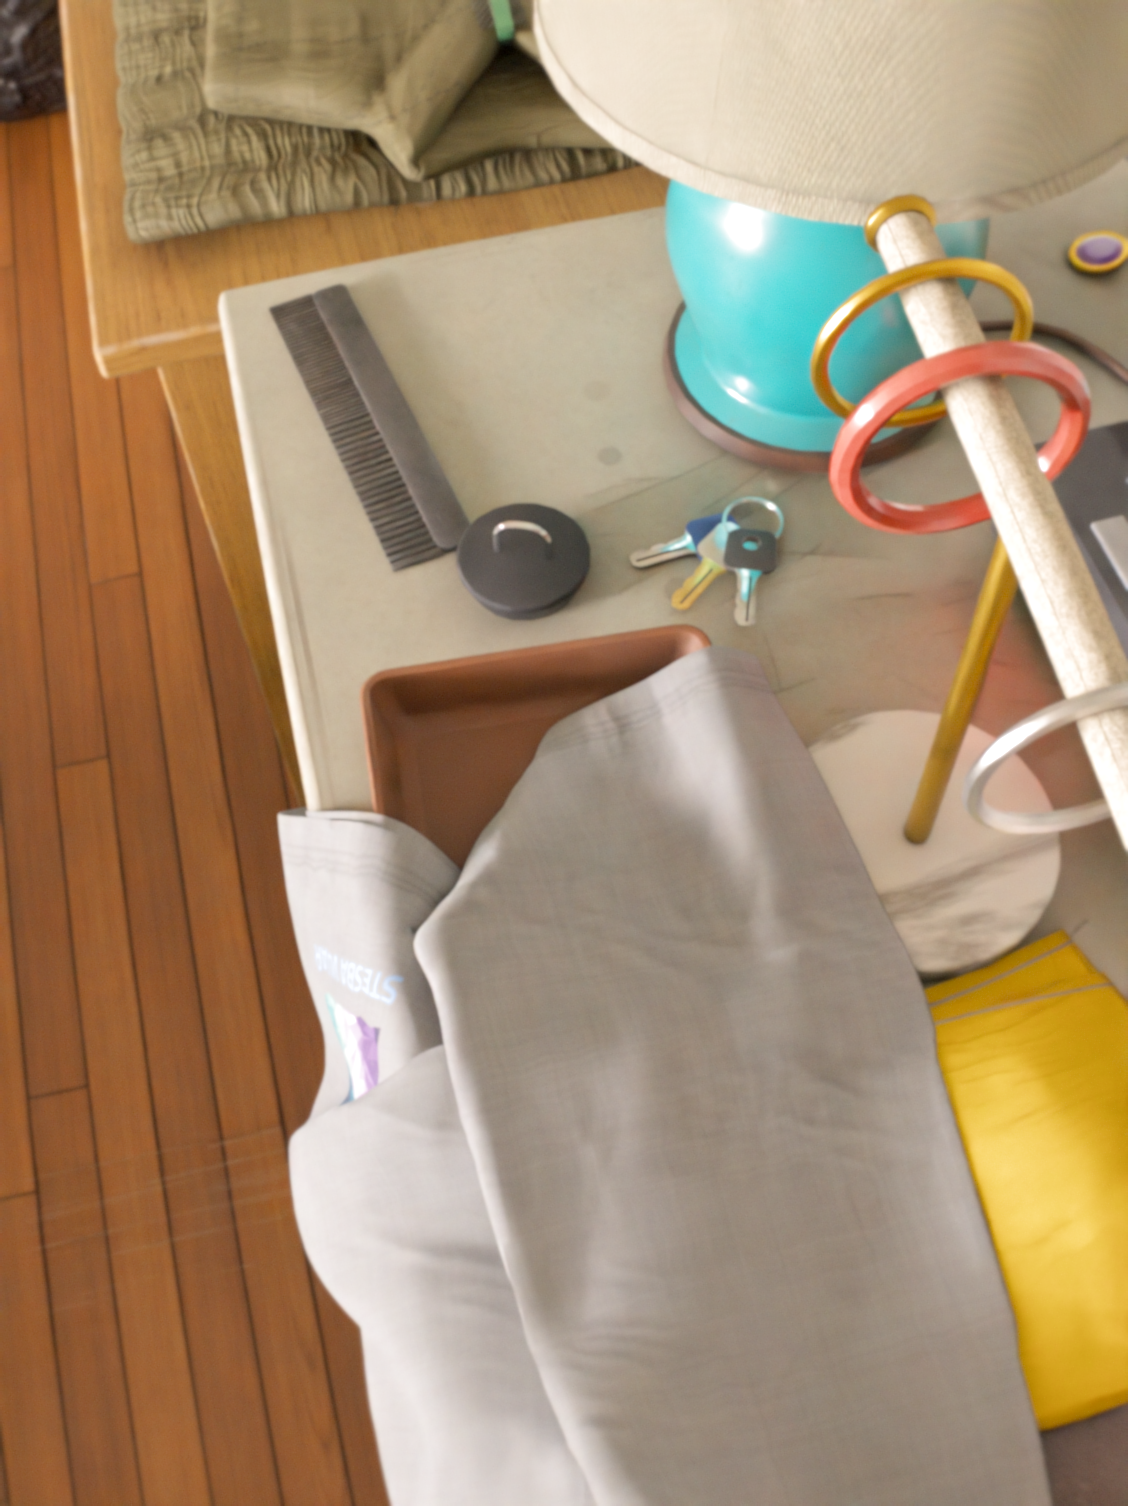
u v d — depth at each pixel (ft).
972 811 1.478
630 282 2.630
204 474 3.506
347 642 2.290
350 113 2.991
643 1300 1.748
